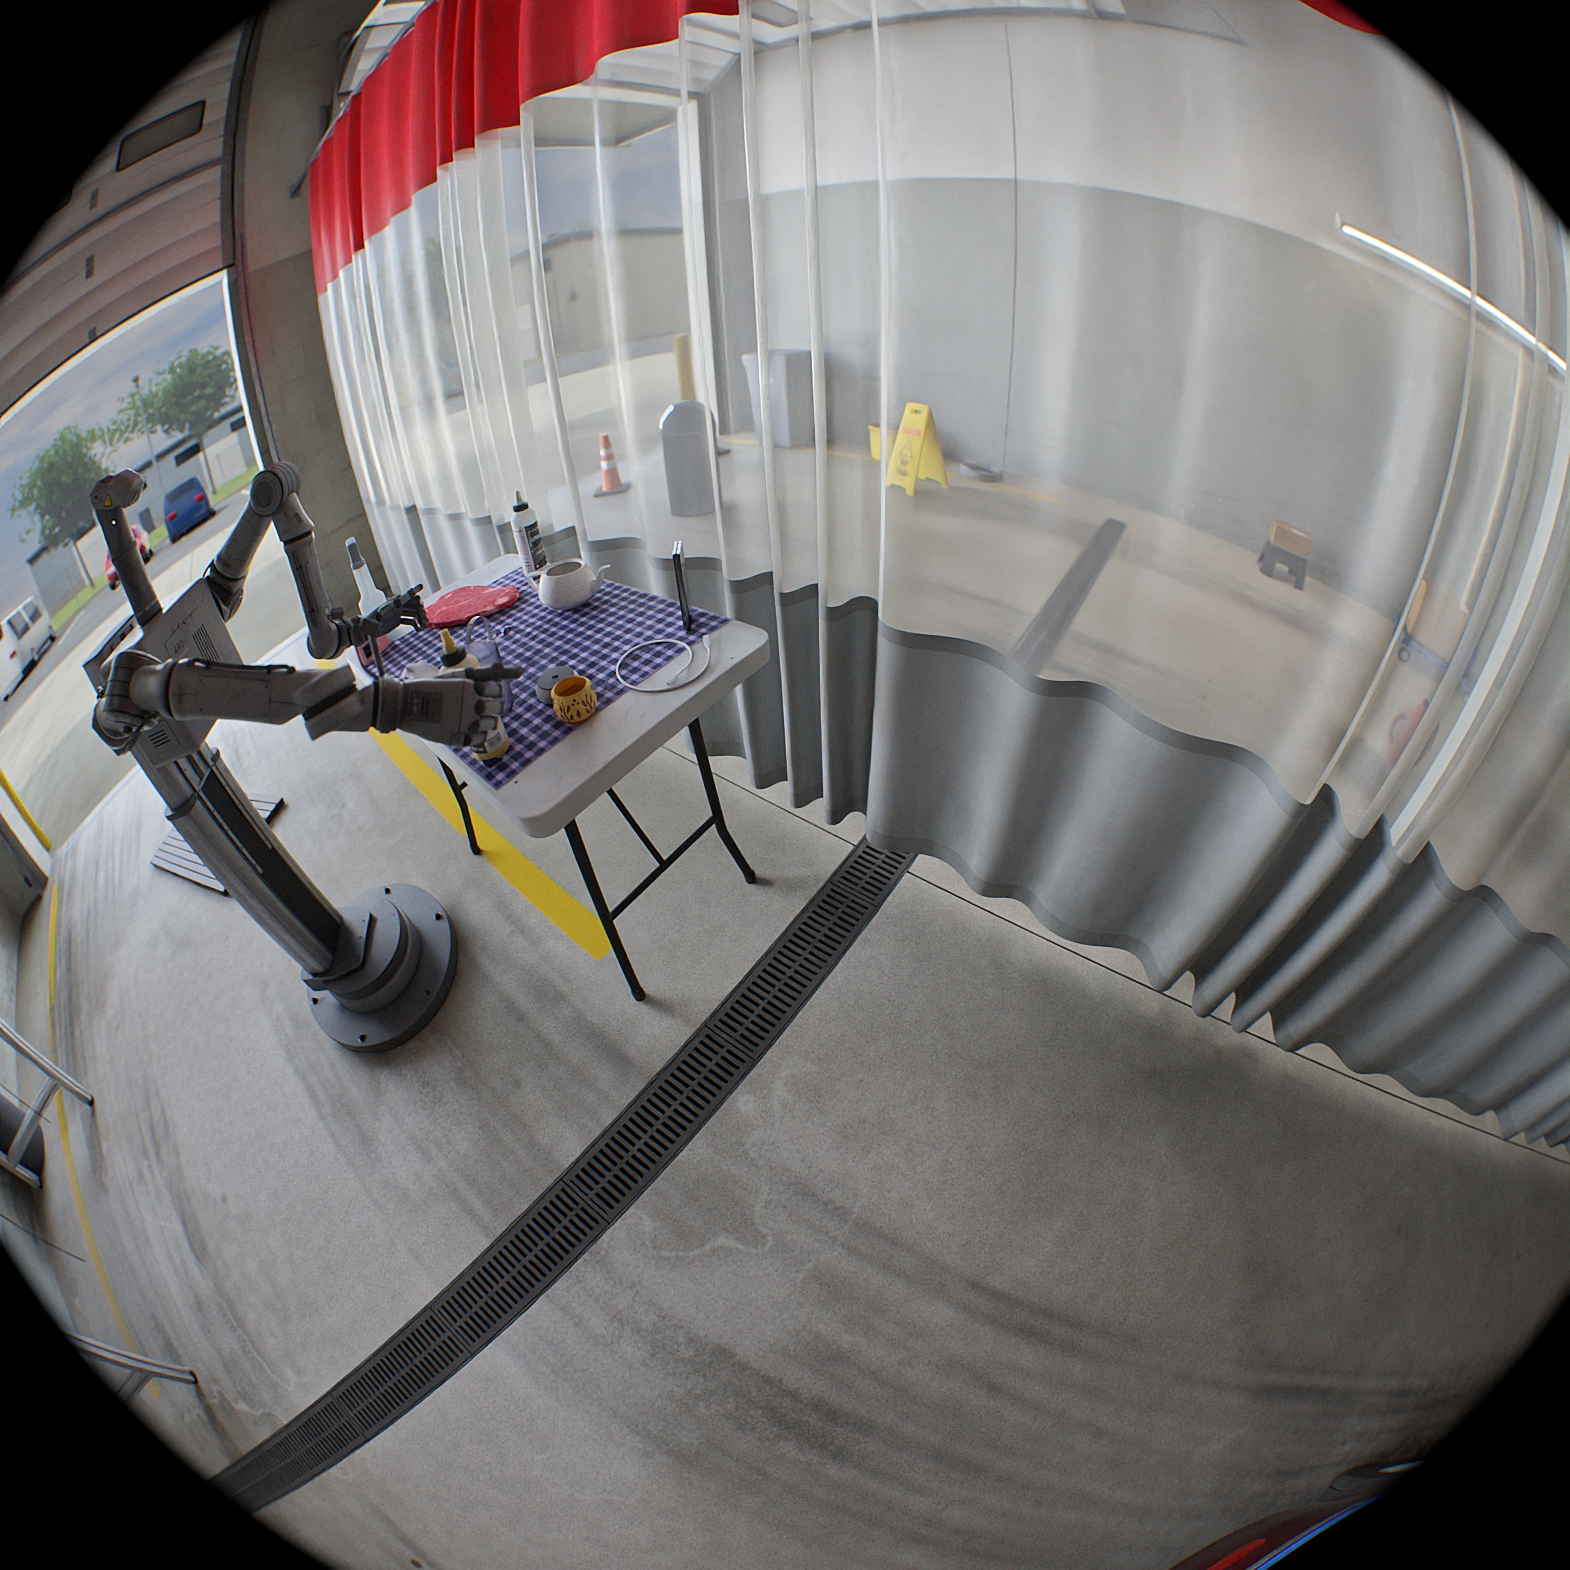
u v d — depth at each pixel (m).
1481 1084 0.626
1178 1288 0.722
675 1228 0.946
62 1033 0.818
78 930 1.212
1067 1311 0.749
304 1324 0.559
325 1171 0.901
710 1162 1.058
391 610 0.990
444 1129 1.055
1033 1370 0.660
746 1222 0.960
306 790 1.898
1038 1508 0.376
